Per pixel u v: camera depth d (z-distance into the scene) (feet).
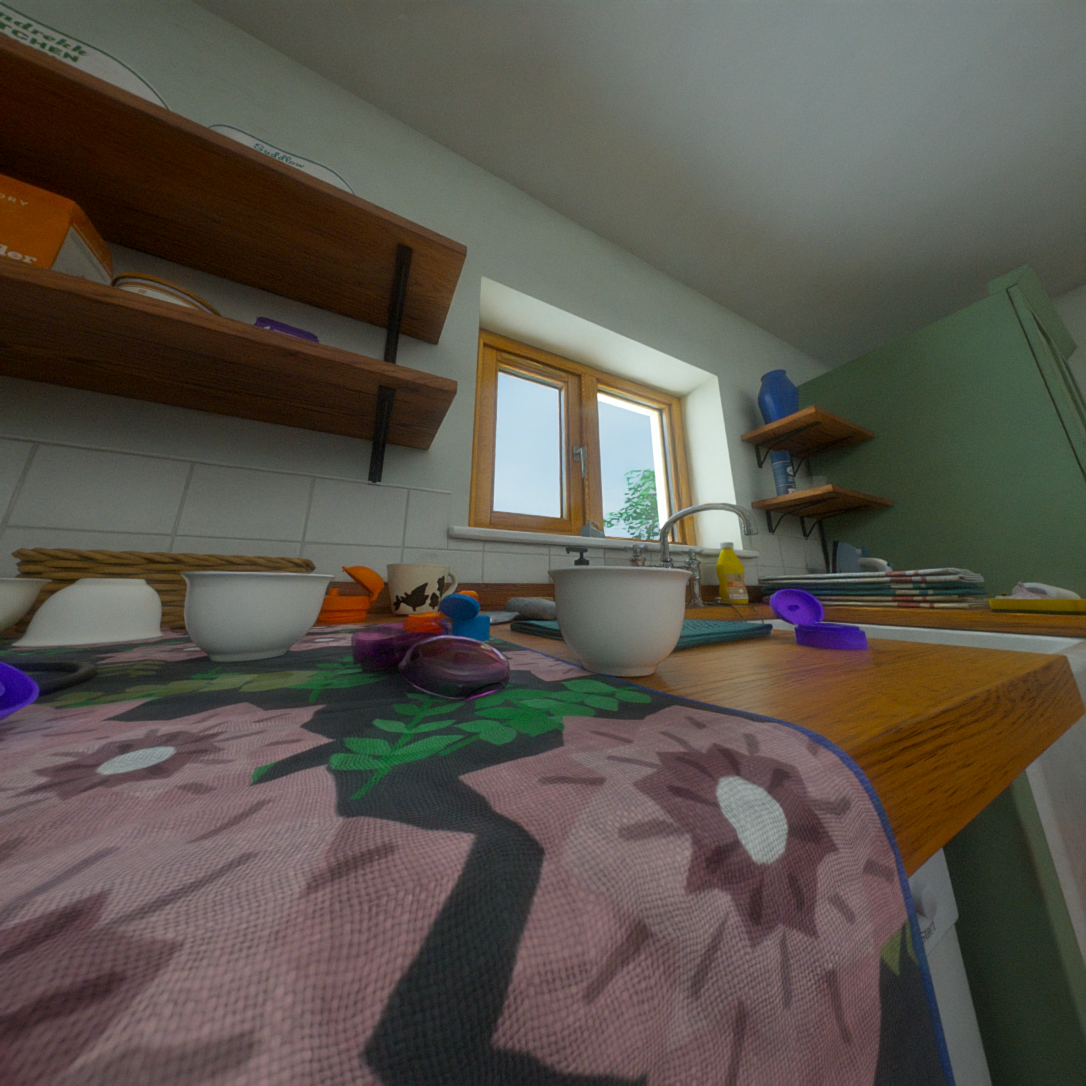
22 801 0.197
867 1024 0.174
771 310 4.761
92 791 0.207
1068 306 4.443
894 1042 0.179
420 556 2.133
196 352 1.361
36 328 1.235
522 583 2.366
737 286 4.385
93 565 1.047
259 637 0.584
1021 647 1.723
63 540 1.475
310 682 0.453
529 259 3.176
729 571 3.021
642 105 2.749
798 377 5.300
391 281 2.006
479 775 0.212
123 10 2.061
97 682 0.453
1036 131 2.908
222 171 1.480
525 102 2.731
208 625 0.558
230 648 0.572
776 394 3.949
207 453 1.782
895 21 2.345
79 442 1.577
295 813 0.177
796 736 0.264
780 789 0.211
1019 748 0.432
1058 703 0.554
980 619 1.883
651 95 2.693
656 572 0.466
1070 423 2.958
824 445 4.258
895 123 2.857
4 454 1.453
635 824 0.172
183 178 1.505
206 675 0.493
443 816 0.170
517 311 3.245
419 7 2.286
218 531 1.717
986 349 3.418
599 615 0.469
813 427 3.809
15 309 1.152
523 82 2.624
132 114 1.303
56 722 0.317
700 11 2.303
